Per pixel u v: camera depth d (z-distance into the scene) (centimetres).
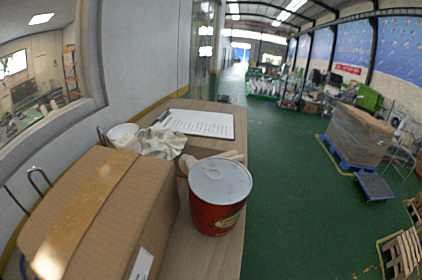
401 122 267.4
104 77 35.4
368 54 531.6
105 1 23.0
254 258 91.5
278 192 153.1
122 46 38.3
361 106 496.3
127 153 19.9
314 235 102.8
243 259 91.2
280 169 187.3
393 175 159.4
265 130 283.6
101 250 8.2
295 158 210.0
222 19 192.8
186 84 107.9
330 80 775.7
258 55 2643.3
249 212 131.2
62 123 25.4
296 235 106.2
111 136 37.9
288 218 123.3
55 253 5.6
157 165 18.7
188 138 46.9
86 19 22.1
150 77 60.4
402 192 113.0
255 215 128.2
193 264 17.0
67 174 14.3
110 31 30.7
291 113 393.7
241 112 70.2
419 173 126.4
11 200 8.2
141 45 47.6
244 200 17.0
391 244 46.6
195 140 46.2
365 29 476.4
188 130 50.5
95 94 35.2
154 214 14.1
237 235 21.7
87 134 33.3
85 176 14.9
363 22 467.5
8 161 9.5
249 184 18.7
